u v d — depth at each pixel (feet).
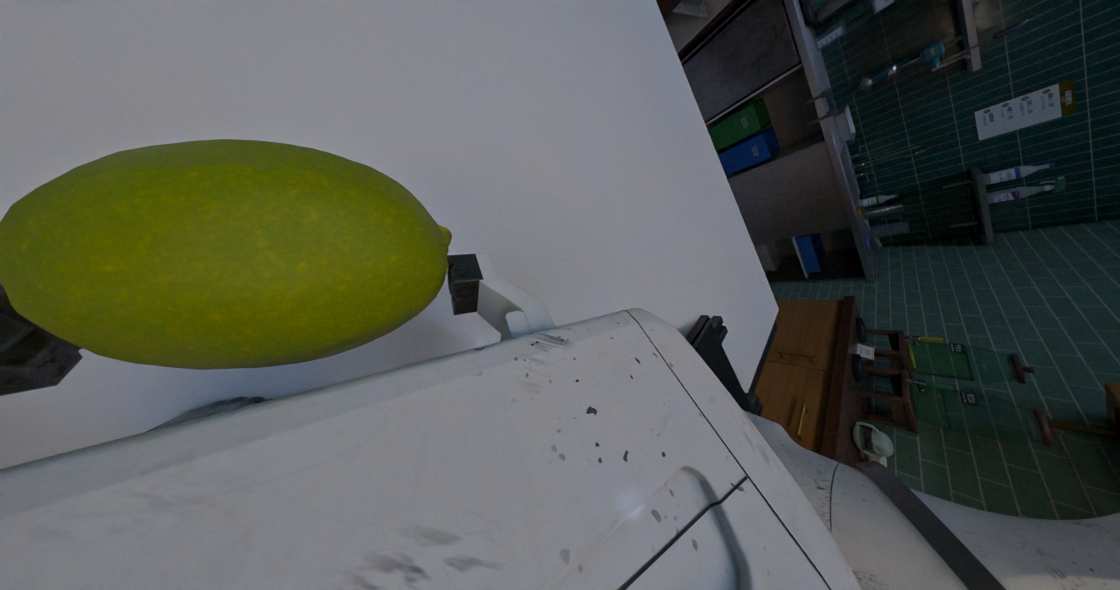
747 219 7.932
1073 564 0.521
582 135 1.210
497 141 0.952
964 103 5.400
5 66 0.439
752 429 0.186
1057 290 4.351
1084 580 0.503
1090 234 4.898
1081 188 4.999
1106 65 4.330
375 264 0.172
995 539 0.592
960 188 5.974
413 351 0.718
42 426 0.417
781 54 5.690
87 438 0.437
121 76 0.504
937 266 5.928
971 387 3.795
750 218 7.856
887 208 6.624
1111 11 4.117
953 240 6.368
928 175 6.199
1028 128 5.062
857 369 3.719
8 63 0.441
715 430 0.174
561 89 1.172
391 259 0.180
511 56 1.038
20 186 0.432
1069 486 2.723
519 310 0.244
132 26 0.519
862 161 6.643
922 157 6.126
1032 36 4.615
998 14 4.720
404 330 0.712
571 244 1.087
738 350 1.814
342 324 0.172
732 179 7.640
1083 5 4.228
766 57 5.877
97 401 0.446
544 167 1.059
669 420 0.171
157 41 0.534
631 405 0.171
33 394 0.416
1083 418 3.064
